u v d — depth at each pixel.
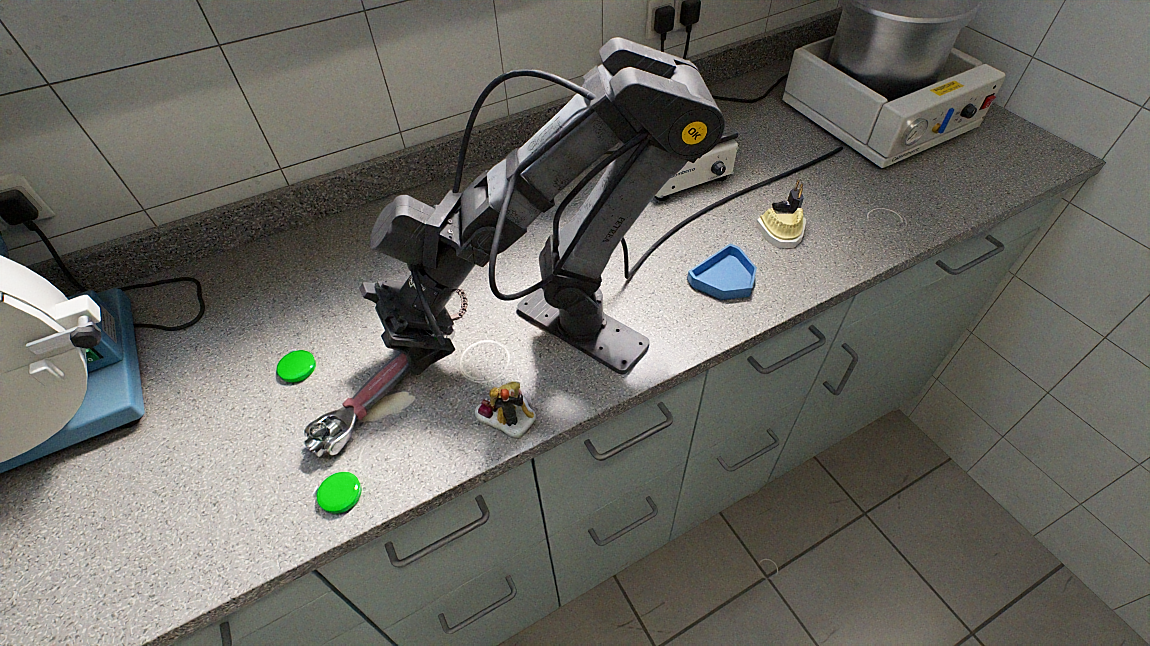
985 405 1.563
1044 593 1.512
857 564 1.562
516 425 0.792
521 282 0.966
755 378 1.062
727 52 1.276
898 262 0.975
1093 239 1.192
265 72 0.894
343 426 0.810
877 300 1.096
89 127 0.837
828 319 1.044
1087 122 1.125
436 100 1.052
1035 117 1.196
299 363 0.860
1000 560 1.562
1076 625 1.467
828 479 1.706
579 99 0.628
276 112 0.938
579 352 0.877
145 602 0.678
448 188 1.119
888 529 1.616
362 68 0.957
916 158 1.141
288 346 0.896
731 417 1.133
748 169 1.133
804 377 1.182
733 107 1.263
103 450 0.797
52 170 0.850
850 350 1.150
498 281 0.969
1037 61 1.156
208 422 0.819
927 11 1.004
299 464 0.777
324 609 0.849
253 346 0.898
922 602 1.503
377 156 1.068
